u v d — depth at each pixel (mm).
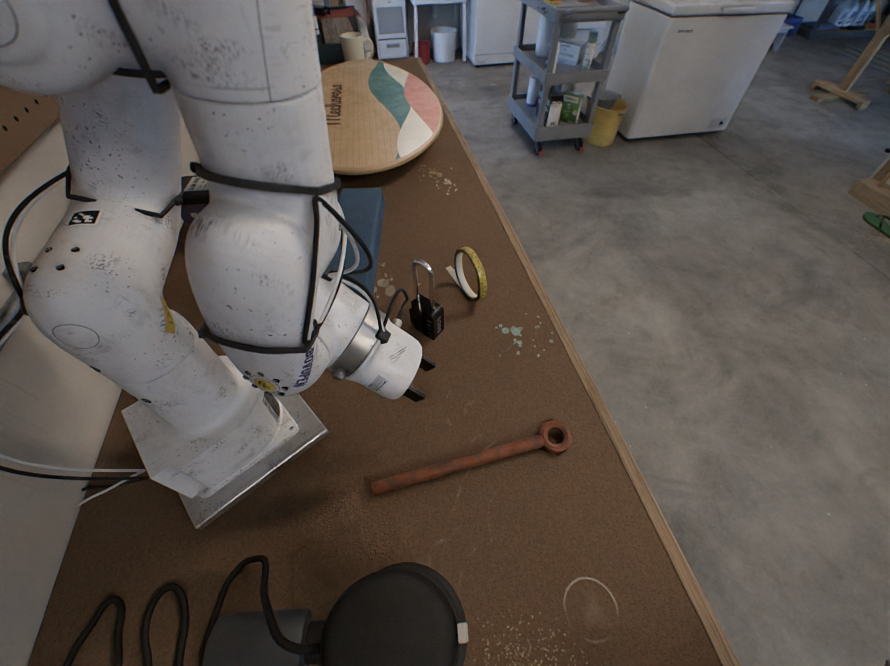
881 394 1532
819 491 1296
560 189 2496
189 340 341
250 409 414
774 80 3792
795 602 1100
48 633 360
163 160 311
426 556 403
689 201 2409
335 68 1179
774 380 1578
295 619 325
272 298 230
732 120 3177
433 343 580
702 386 1562
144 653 347
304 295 248
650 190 2489
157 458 380
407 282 663
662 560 399
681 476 1335
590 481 451
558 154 2794
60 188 484
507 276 672
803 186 2527
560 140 2934
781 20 2395
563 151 2823
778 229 2227
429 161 929
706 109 2793
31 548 373
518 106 2834
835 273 1988
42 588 376
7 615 339
